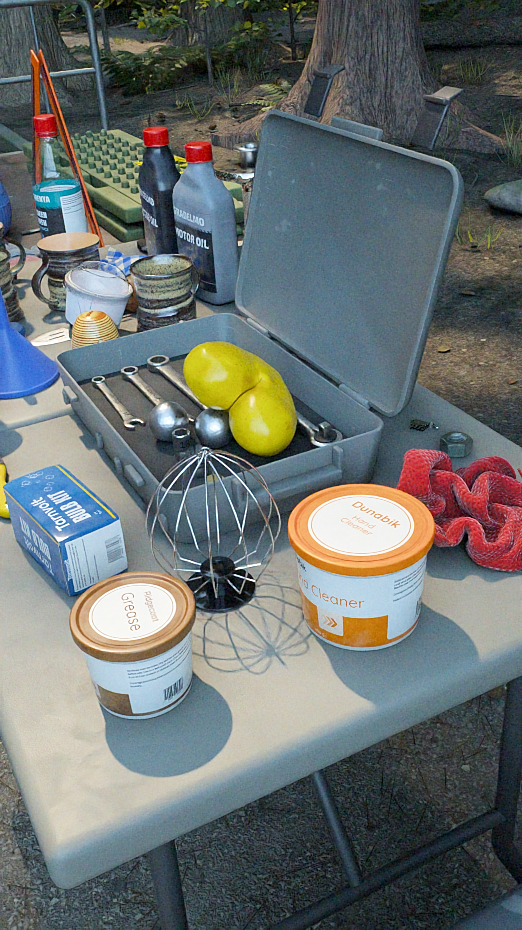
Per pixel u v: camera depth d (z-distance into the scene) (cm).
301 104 530.6
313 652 74.1
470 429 103.4
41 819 62.2
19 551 88.2
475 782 153.6
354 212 97.6
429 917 134.1
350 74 497.5
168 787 63.6
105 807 62.5
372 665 72.5
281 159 109.8
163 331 116.5
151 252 152.4
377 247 94.4
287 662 73.3
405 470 86.1
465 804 150.1
